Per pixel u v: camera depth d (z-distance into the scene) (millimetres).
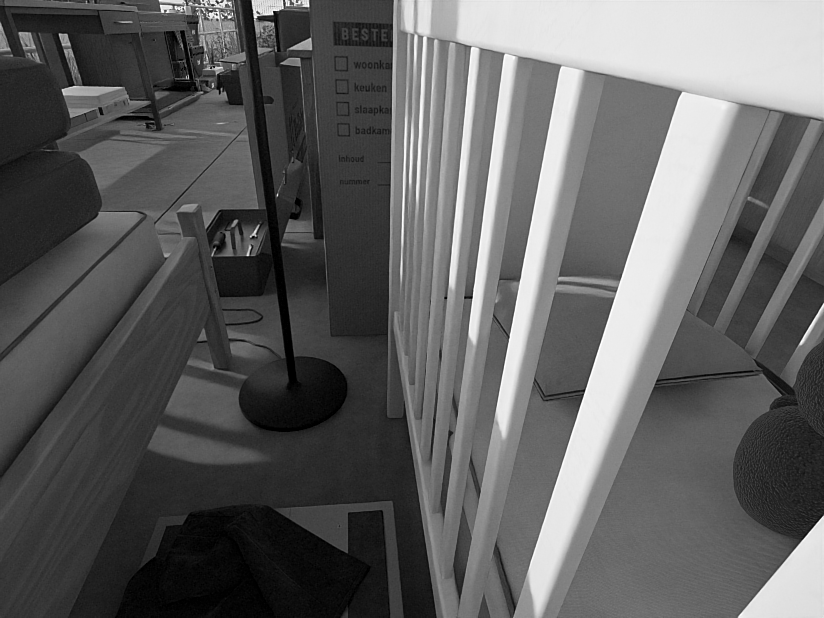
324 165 1165
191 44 5759
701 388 711
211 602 668
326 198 1210
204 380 1256
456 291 407
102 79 4056
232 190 2630
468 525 585
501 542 496
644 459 590
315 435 1103
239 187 2680
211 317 1210
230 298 1625
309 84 1745
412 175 673
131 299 902
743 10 94
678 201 122
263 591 662
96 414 660
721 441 615
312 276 1783
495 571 478
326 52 1034
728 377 698
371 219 1254
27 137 716
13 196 687
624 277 147
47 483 546
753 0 92
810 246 717
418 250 649
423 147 574
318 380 1238
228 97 5090
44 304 683
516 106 253
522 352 243
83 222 856
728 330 1552
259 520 774
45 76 769
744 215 2157
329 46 1028
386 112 1113
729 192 115
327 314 1557
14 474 518
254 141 2117
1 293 698
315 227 2048
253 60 804
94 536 647
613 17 140
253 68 810
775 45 87
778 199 768
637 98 812
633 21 130
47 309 675
